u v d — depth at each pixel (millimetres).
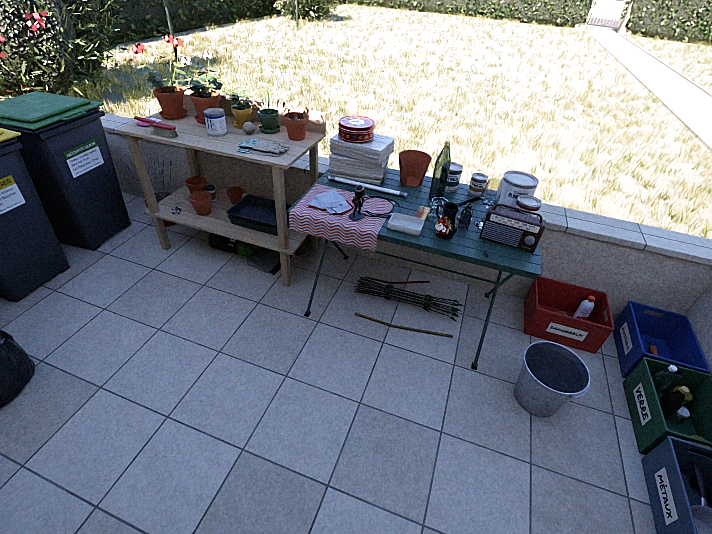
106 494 1448
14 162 1941
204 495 1468
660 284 2077
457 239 1668
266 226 2300
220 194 2687
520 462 1634
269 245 2253
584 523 1459
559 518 1469
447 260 2479
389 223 1679
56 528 1350
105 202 2566
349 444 1658
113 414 1700
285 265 2303
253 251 2677
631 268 2081
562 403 1686
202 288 2365
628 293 2175
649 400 1714
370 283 2360
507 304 2401
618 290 2186
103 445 1591
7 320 2079
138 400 1761
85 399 1748
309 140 2123
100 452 1568
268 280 2455
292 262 2610
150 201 2387
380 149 1891
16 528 1341
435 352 2076
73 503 1416
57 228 2526
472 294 2456
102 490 1458
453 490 1533
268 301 2309
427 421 1761
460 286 2511
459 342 2139
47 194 2312
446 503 1494
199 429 1672
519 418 1795
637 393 1819
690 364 1935
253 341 2067
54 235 2274
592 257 2123
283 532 1388
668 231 2075
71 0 4365
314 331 2146
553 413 1824
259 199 2513
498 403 1852
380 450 1645
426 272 2599
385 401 1830
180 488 1482
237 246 2568
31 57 3913
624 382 1959
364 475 1561
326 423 1727
